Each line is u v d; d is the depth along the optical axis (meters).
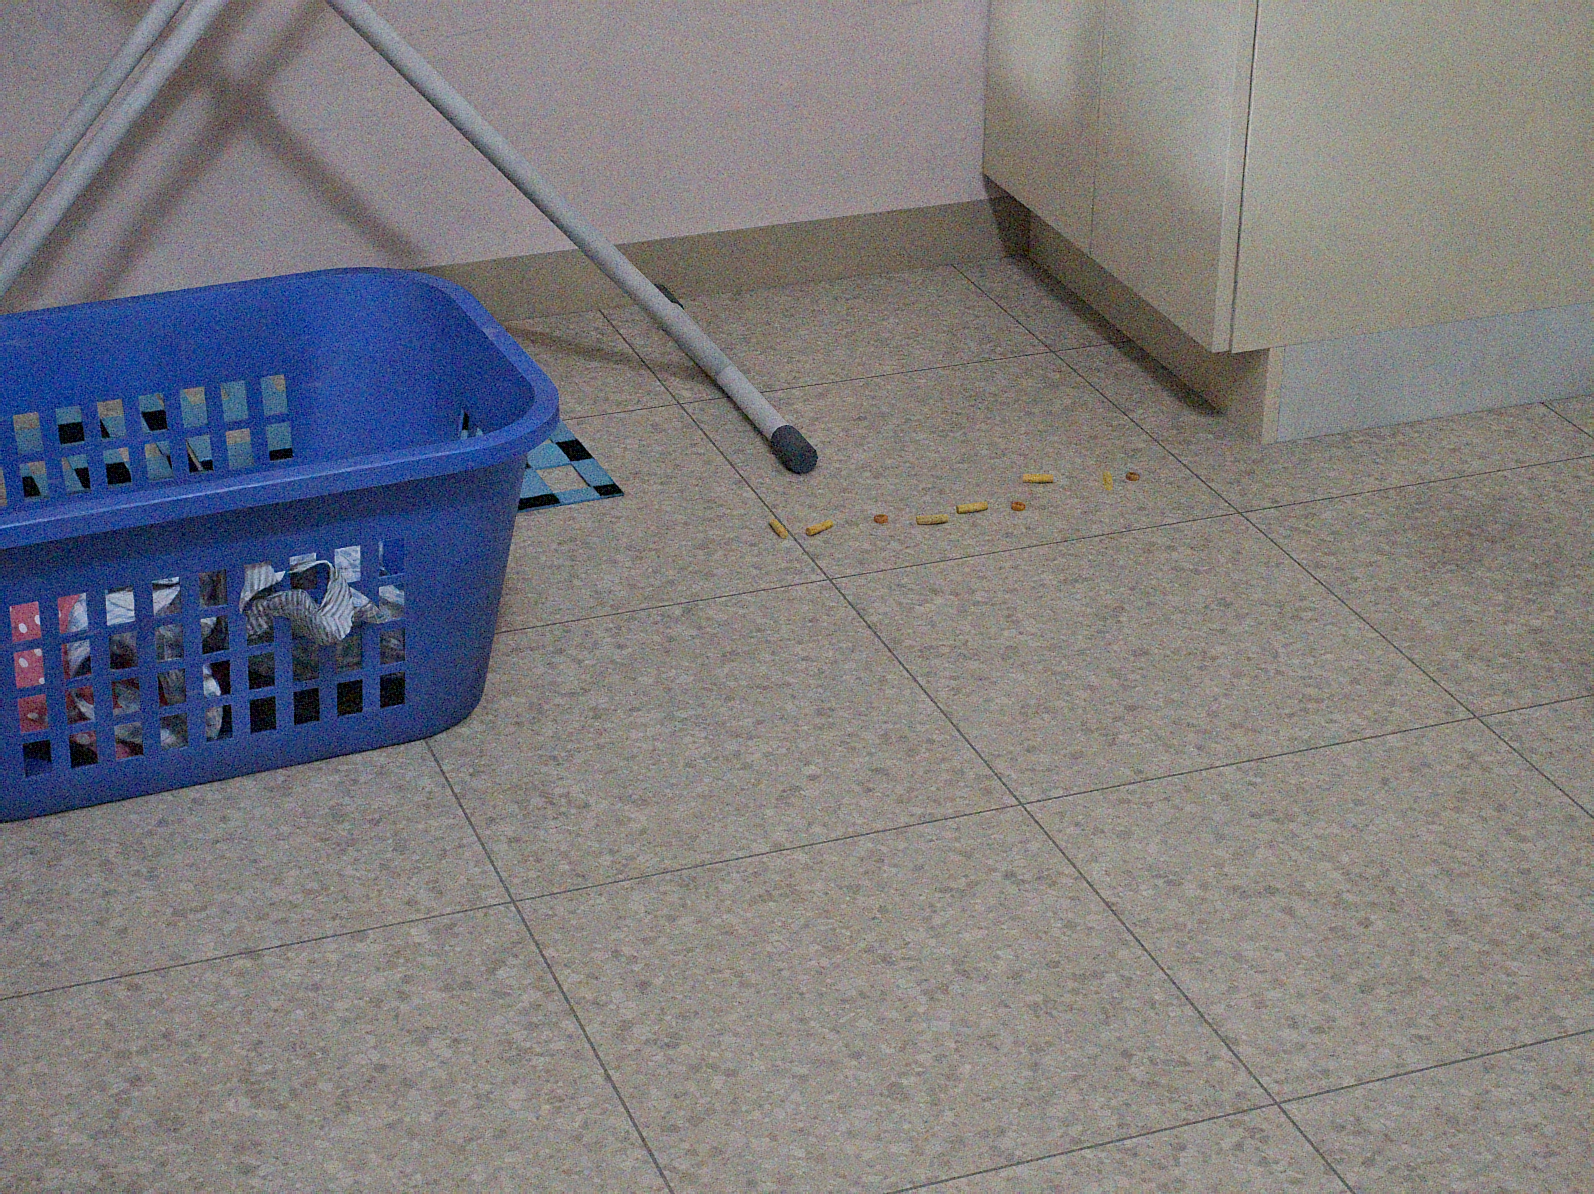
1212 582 2.688
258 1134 1.976
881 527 2.777
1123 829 2.321
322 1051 2.057
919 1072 2.045
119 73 2.738
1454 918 2.218
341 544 2.288
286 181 3.049
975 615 2.627
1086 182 3.080
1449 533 2.780
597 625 2.602
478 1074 2.036
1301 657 2.567
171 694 2.324
